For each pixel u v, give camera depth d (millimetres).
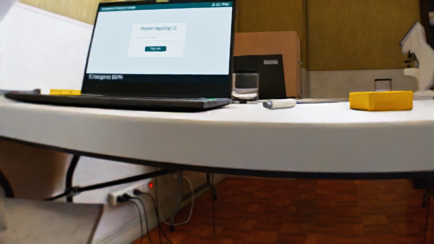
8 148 877
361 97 481
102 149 345
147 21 769
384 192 2315
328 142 287
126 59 737
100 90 715
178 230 1668
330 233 1631
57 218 373
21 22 962
